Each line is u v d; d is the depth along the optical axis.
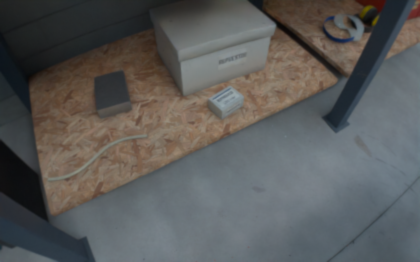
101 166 0.681
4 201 0.406
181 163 0.917
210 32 0.718
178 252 0.745
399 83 1.188
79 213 0.799
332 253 0.741
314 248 0.752
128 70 0.892
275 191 0.862
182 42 0.689
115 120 0.768
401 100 1.120
